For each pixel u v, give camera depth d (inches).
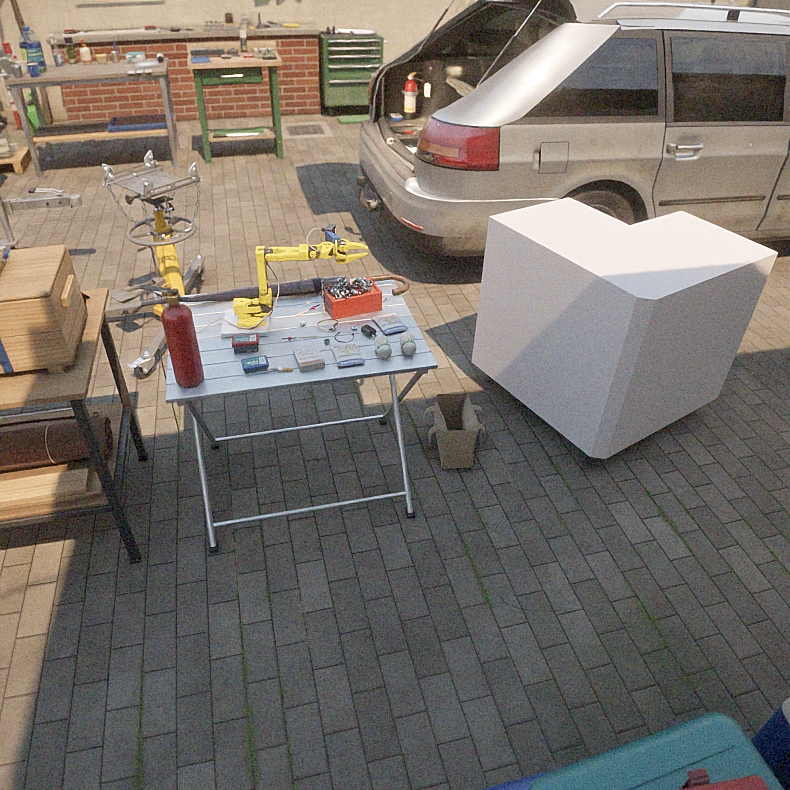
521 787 53.62
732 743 48.40
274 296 87.10
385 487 96.99
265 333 78.77
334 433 106.41
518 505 94.81
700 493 97.60
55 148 225.28
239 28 243.92
